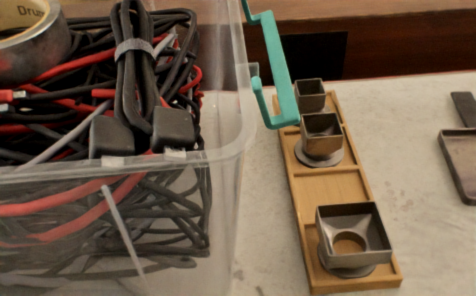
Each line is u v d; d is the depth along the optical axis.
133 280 0.368
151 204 0.311
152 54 0.320
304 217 0.395
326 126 0.447
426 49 0.586
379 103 0.509
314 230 0.385
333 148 0.423
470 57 0.597
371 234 0.361
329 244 0.359
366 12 0.550
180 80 0.366
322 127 0.447
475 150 0.448
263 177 0.440
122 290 0.352
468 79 0.532
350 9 0.557
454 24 0.562
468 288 0.351
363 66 0.600
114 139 0.263
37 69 0.340
